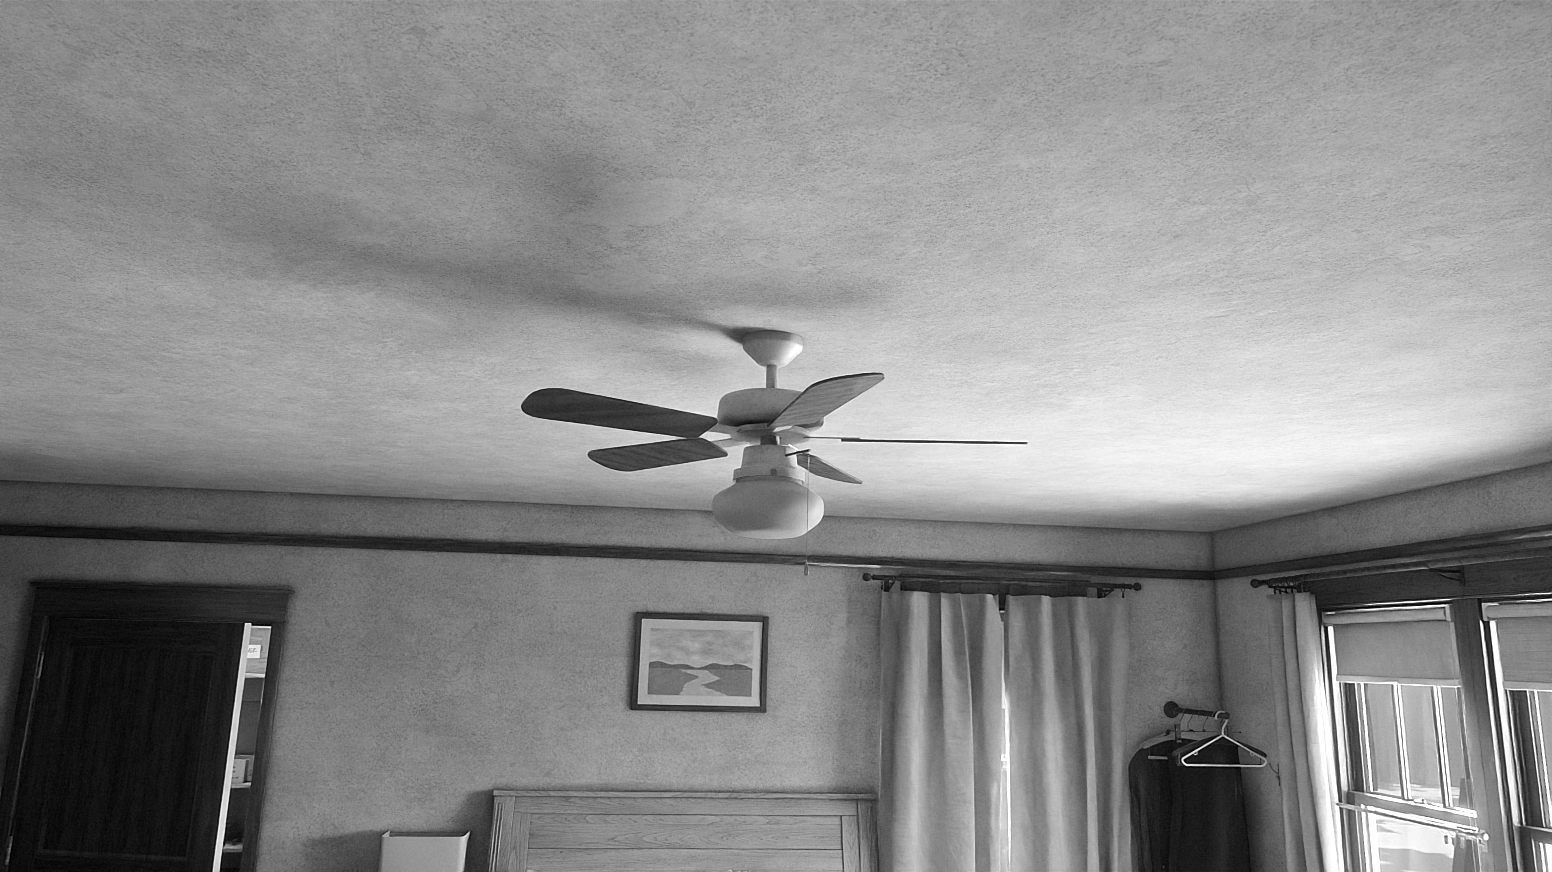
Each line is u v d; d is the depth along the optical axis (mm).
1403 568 3657
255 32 1135
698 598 4794
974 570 4983
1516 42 1093
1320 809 3994
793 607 4843
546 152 1393
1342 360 2239
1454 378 2354
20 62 1207
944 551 4993
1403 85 1179
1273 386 2461
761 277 1835
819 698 4773
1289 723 4220
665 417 1992
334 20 1109
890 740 4684
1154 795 4807
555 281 1882
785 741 4714
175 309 2100
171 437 3442
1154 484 3850
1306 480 3686
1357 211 1507
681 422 2022
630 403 1917
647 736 4640
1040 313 1987
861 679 4816
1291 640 4200
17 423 3279
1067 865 4657
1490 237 1585
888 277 1819
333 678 4516
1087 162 1381
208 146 1401
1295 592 4496
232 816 5684
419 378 2594
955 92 1219
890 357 2305
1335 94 1202
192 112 1311
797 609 4843
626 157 1401
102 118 1332
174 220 1652
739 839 4511
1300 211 1512
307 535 4623
